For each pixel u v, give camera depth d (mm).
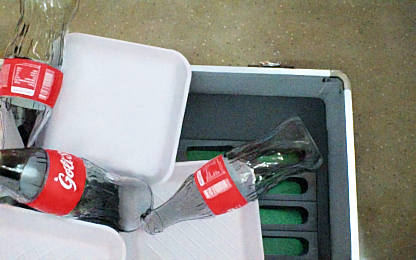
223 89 529
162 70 457
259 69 479
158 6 607
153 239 495
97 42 469
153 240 494
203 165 470
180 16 604
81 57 457
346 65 588
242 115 530
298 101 534
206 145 521
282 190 538
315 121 528
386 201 547
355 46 594
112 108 459
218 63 588
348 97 472
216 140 522
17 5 608
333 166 505
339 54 591
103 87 458
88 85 458
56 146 460
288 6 607
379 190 550
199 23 601
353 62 589
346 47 594
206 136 524
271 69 479
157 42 595
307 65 588
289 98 535
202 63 588
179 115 477
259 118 529
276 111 531
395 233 538
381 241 536
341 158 480
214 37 597
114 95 458
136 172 463
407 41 596
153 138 459
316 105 533
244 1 609
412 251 533
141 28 600
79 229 421
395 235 538
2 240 432
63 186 388
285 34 598
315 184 511
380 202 547
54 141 460
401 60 589
